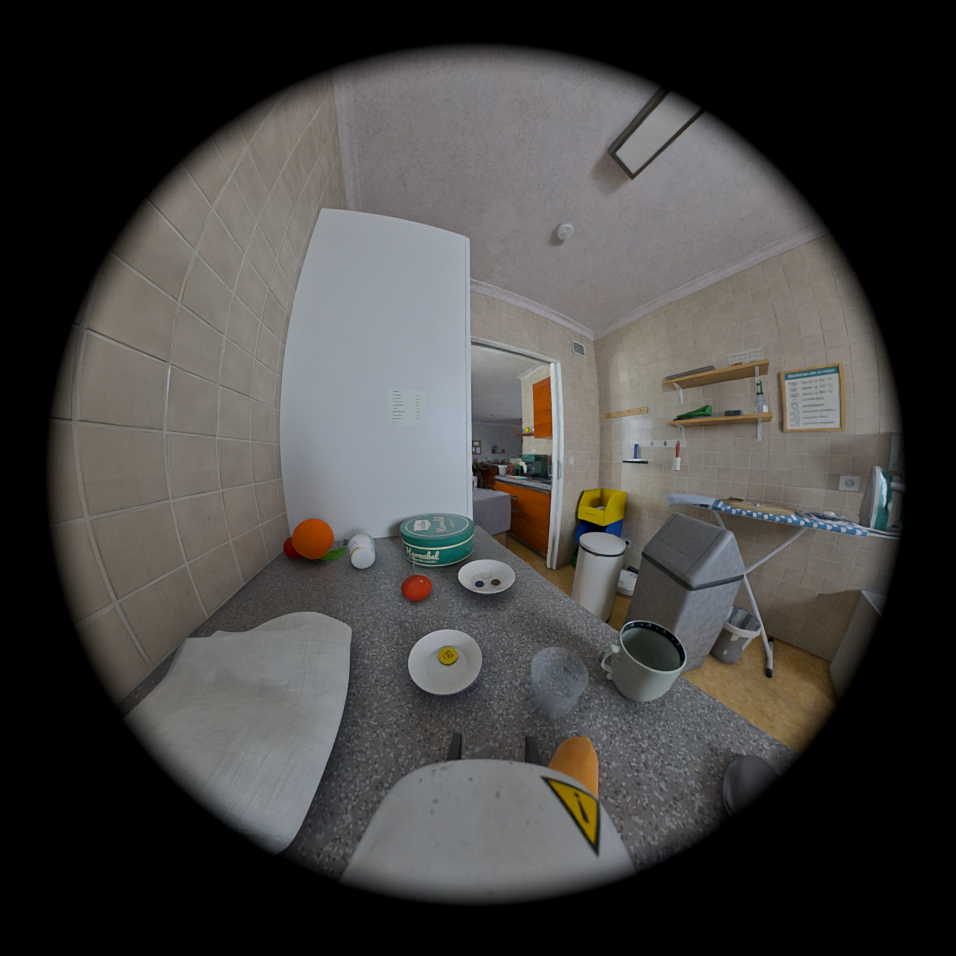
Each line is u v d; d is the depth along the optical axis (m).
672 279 0.814
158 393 0.108
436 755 0.087
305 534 0.342
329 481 0.487
